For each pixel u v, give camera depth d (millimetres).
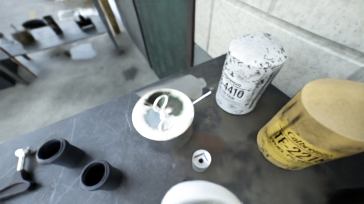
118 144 299
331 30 241
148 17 1031
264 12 320
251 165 262
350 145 154
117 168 272
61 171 274
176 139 237
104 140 305
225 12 409
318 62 272
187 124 234
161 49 1091
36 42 1635
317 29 254
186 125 233
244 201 232
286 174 251
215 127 309
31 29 1968
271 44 214
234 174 255
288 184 243
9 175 276
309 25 261
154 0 808
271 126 237
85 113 348
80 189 255
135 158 281
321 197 232
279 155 232
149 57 1613
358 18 214
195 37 604
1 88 1679
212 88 371
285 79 340
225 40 457
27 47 1583
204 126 312
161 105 264
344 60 243
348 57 240
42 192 256
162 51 1090
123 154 286
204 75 399
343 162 259
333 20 234
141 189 250
